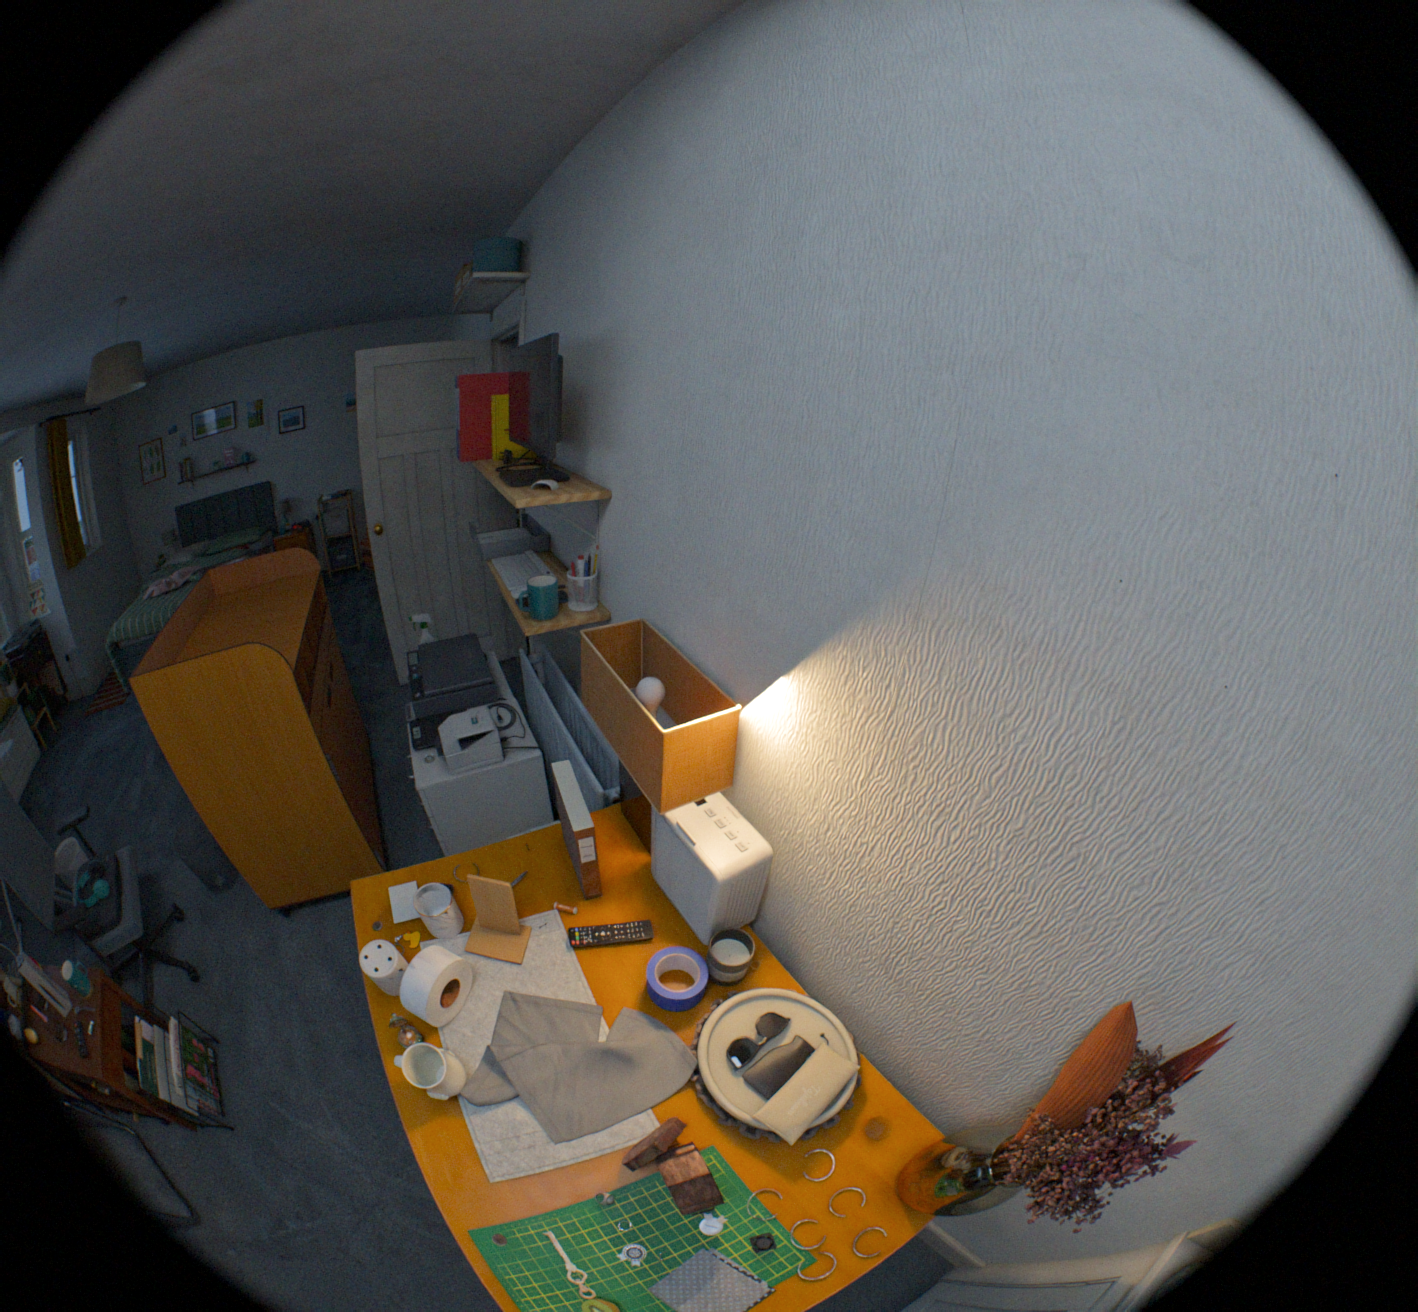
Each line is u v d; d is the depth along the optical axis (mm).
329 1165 532
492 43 406
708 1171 398
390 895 863
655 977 755
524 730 1596
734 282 637
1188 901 263
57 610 1472
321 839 1271
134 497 2586
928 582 502
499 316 2031
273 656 1002
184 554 2845
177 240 588
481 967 774
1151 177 151
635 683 1190
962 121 264
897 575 536
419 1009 583
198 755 914
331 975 1156
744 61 428
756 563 754
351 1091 809
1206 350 194
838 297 495
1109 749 348
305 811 1205
